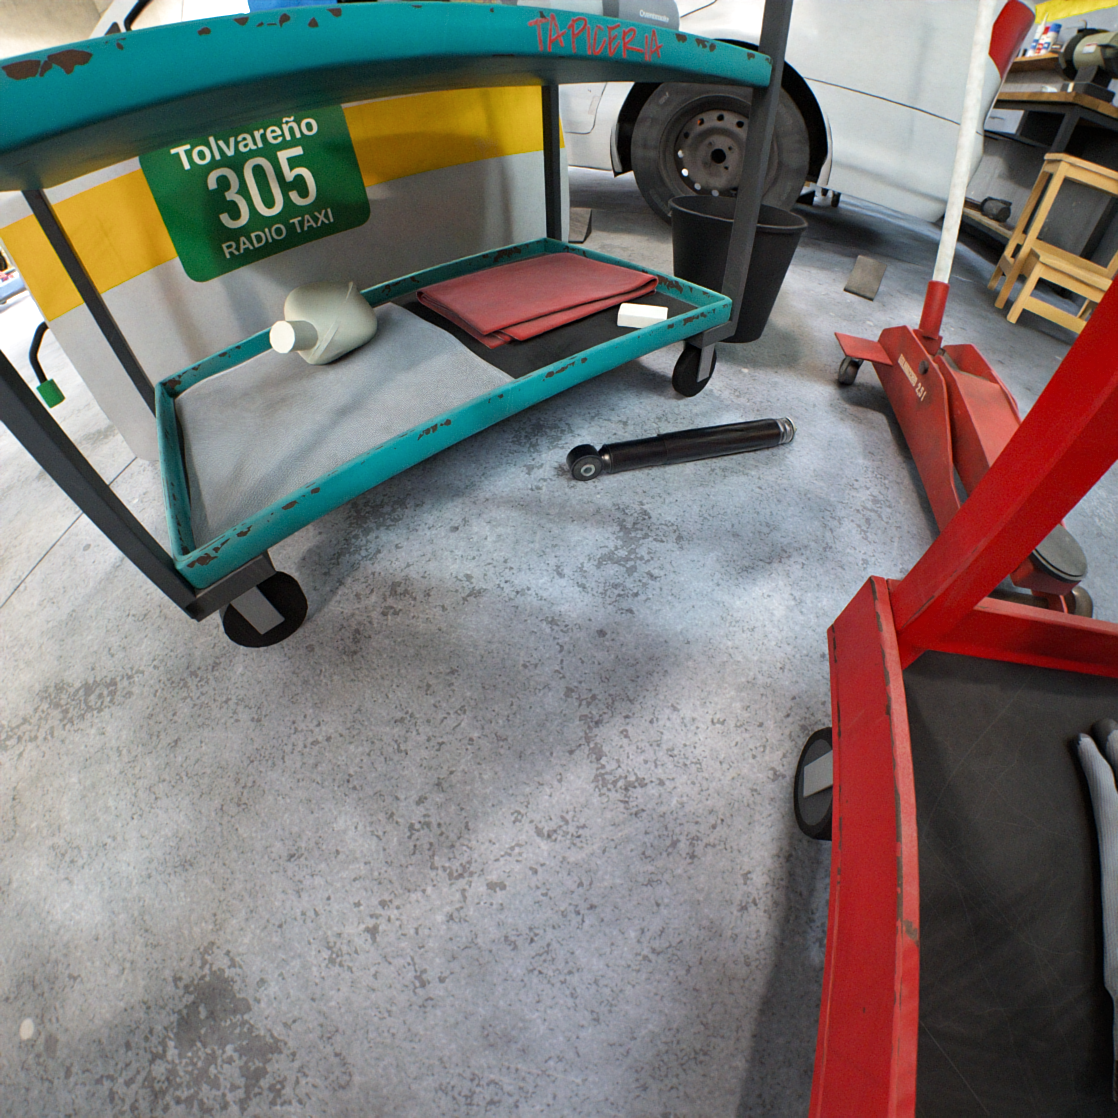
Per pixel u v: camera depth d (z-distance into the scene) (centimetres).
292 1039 24.7
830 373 87.4
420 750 42.1
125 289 53.1
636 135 128.6
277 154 58.0
